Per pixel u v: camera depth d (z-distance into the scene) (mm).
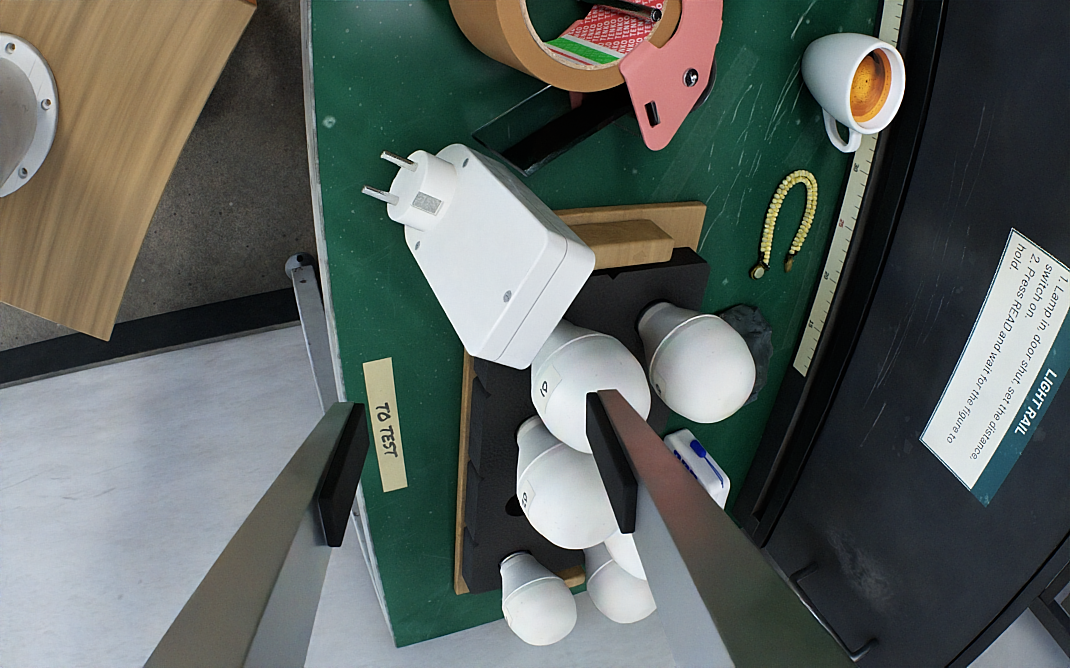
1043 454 335
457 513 505
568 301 259
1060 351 316
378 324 383
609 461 95
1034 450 342
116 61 354
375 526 482
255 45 902
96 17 329
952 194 383
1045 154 300
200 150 958
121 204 413
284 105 981
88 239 413
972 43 329
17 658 508
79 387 913
